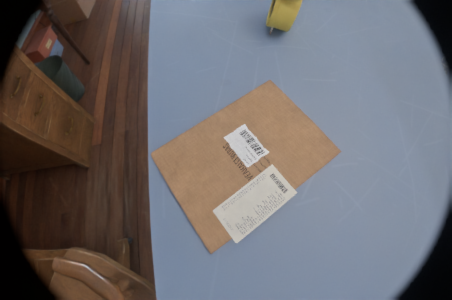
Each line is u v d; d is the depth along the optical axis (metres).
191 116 0.414
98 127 1.311
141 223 1.071
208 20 0.530
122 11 1.807
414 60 0.468
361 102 0.418
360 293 0.281
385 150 0.374
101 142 1.267
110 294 0.366
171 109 0.422
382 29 0.513
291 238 0.321
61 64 1.289
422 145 0.375
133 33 1.665
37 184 1.163
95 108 1.372
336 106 0.415
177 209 0.344
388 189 0.345
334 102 0.419
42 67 1.225
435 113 0.405
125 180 1.167
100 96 1.411
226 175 0.359
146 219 1.079
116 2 1.879
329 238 0.318
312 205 0.340
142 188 1.147
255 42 0.492
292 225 0.329
